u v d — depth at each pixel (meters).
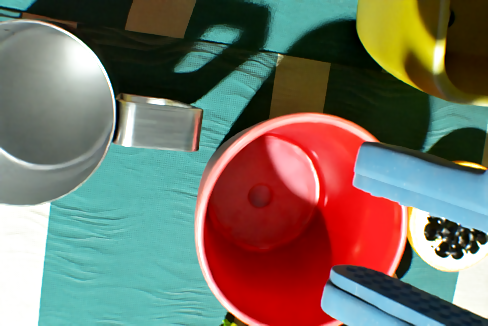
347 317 0.140
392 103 0.393
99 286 0.370
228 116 0.371
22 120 0.345
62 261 0.363
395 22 0.266
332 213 0.367
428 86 0.230
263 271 0.351
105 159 0.360
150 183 0.367
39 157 0.350
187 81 0.363
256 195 0.370
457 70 0.328
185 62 0.362
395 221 0.304
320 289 0.326
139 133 0.259
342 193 0.356
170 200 0.371
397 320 0.129
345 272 0.146
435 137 0.403
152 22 0.357
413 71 0.241
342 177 0.351
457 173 0.122
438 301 0.136
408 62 0.246
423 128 0.400
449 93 0.222
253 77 0.371
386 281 0.145
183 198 0.373
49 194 0.269
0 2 0.337
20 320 0.362
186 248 0.378
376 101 0.390
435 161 0.129
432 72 0.221
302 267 0.353
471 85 0.275
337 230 0.356
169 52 0.359
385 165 0.136
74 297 0.367
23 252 0.357
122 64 0.354
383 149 0.138
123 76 0.355
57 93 0.347
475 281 0.427
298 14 0.374
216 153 0.318
